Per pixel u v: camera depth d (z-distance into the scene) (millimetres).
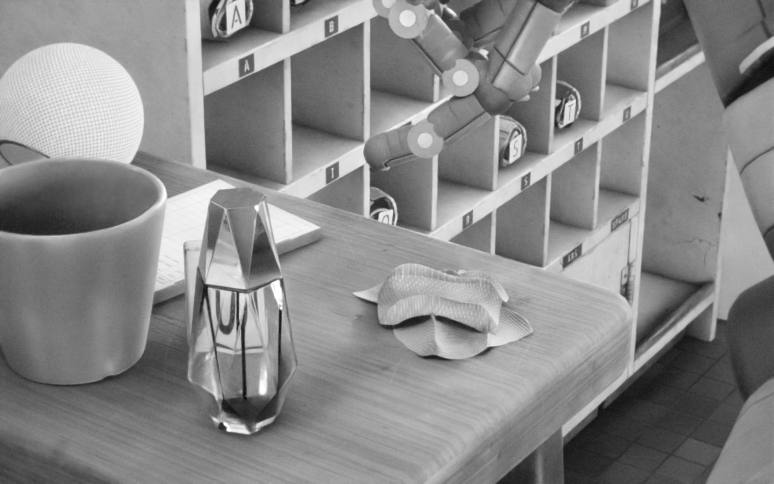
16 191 1010
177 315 1056
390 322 1038
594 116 2224
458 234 2080
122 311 968
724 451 500
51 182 1019
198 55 1516
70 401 967
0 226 1004
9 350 983
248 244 892
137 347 995
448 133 940
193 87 1521
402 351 1018
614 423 2528
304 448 925
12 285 947
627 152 2367
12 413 955
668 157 2667
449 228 1960
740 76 694
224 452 921
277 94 1646
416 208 1935
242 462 913
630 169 2373
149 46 1526
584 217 2285
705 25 715
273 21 1618
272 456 918
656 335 2550
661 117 2650
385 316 1038
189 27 1497
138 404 964
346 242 1146
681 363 2683
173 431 940
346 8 1687
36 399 968
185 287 1005
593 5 2166
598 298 1078
